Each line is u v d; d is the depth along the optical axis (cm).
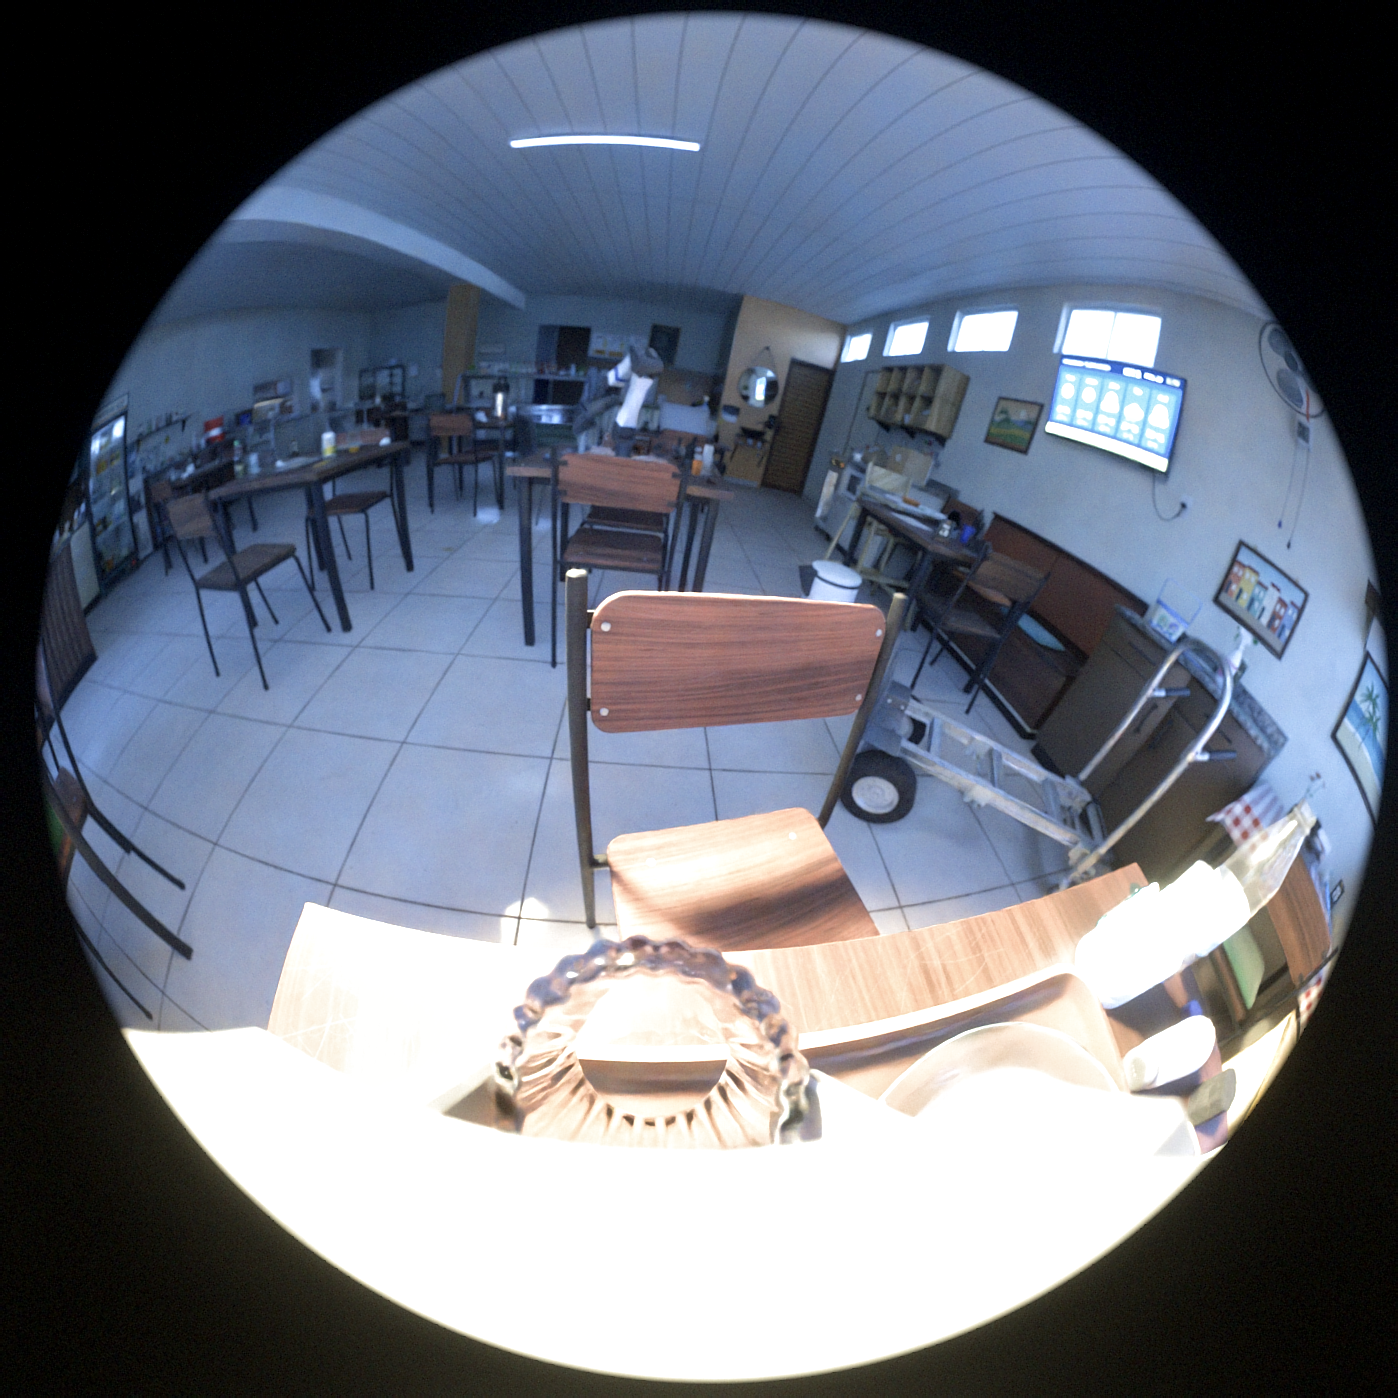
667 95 65.0
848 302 364.6
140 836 46.7
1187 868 104.9
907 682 209.3
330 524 249.1
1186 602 117.6
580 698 43.7
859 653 54.6
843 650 53.3
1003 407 224.1
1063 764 155.4
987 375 234.9
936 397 266.6
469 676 146.0
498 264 332.6
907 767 117.5
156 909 38.0
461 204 160.5
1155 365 100.2
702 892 55.1
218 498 92.6
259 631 135.1
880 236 190.1
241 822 73.1
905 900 107.3
